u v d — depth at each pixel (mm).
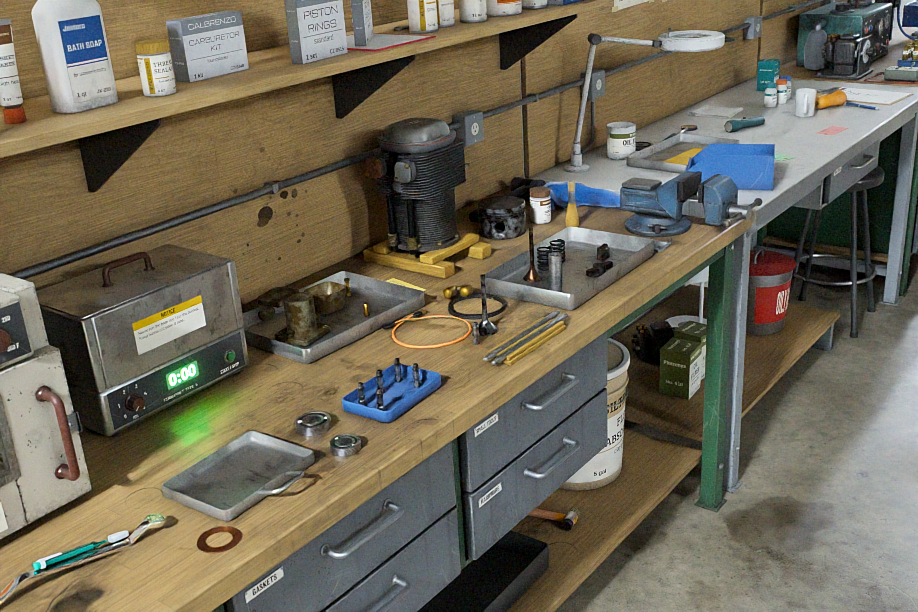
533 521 2788
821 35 4441
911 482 3138
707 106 3940
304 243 2448
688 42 3088
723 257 2757
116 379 1754
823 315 3939
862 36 4442
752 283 3718
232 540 1477
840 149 3281
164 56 1750
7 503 1485
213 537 1490
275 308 2259
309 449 1666
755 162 2893
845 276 4717
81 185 1941
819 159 3185
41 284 1914
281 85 1896
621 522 2760
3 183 1817
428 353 2032
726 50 4177
